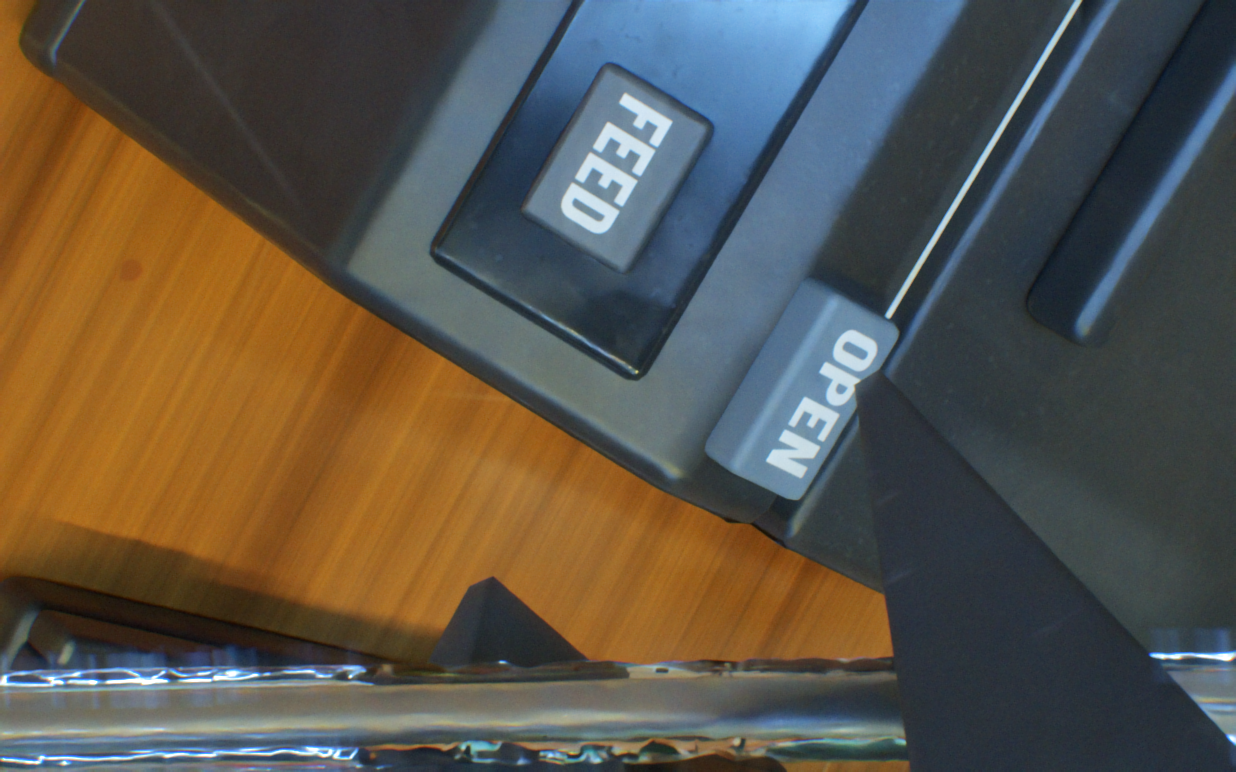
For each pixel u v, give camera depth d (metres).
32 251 0.516
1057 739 0.136
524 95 0.429
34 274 0.518
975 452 0.457
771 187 0.426
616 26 0.426
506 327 0.431
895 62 0.423
